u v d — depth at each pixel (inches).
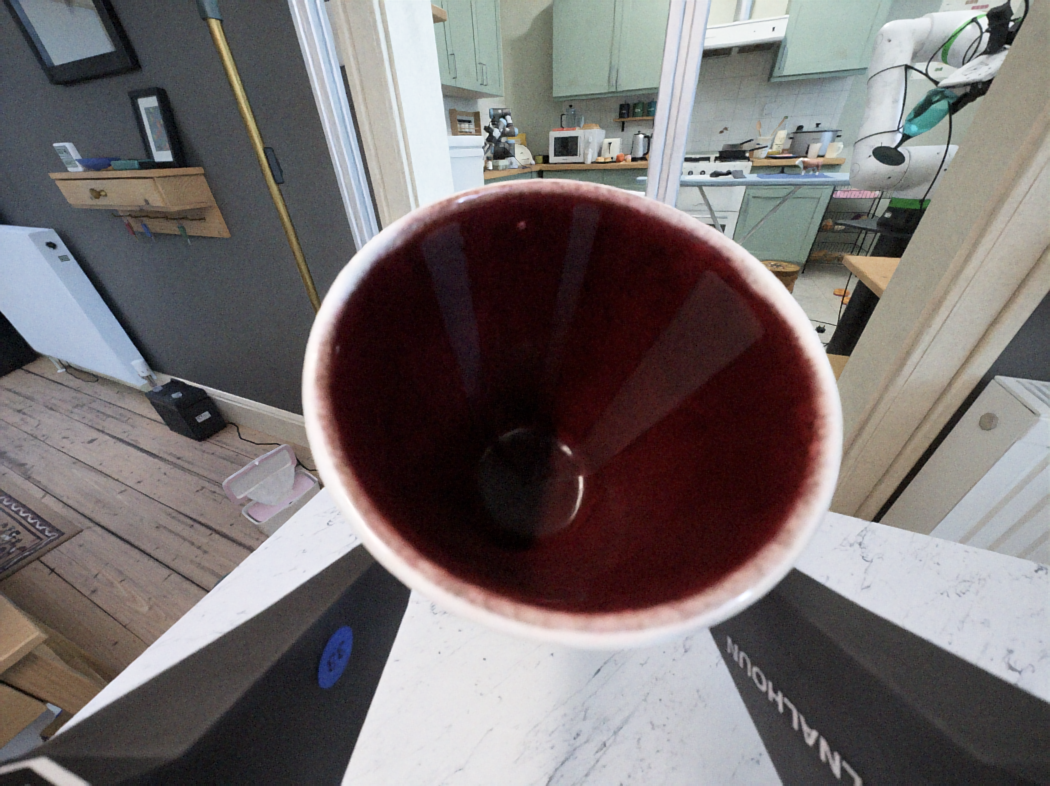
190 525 50.06
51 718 21.96
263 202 38.15
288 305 45.46
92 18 33.99
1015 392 19.51
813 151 110.64
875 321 26.61
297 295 43.78
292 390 55.93
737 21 109.72
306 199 35.71
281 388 56.95
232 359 58.32
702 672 10.12
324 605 2.22
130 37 33.99
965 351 21.44
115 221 50.99
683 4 7.46
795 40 105.60
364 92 27.47
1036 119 16.69
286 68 29.57
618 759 8.75
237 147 35.73
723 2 115.38
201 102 34.64
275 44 28.90
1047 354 20.62
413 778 8.61
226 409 67.48
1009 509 20.71
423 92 29.13
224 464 59.86
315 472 57.60
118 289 61.31
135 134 40.41
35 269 59.86
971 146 20.48
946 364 22.11
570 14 121.84
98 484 57.14
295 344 49.25
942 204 21.92
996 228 18.46
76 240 58.25
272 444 63.50
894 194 53.16
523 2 134.45
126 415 72.58
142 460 61.40
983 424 20.70
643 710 9.49
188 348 62.42
